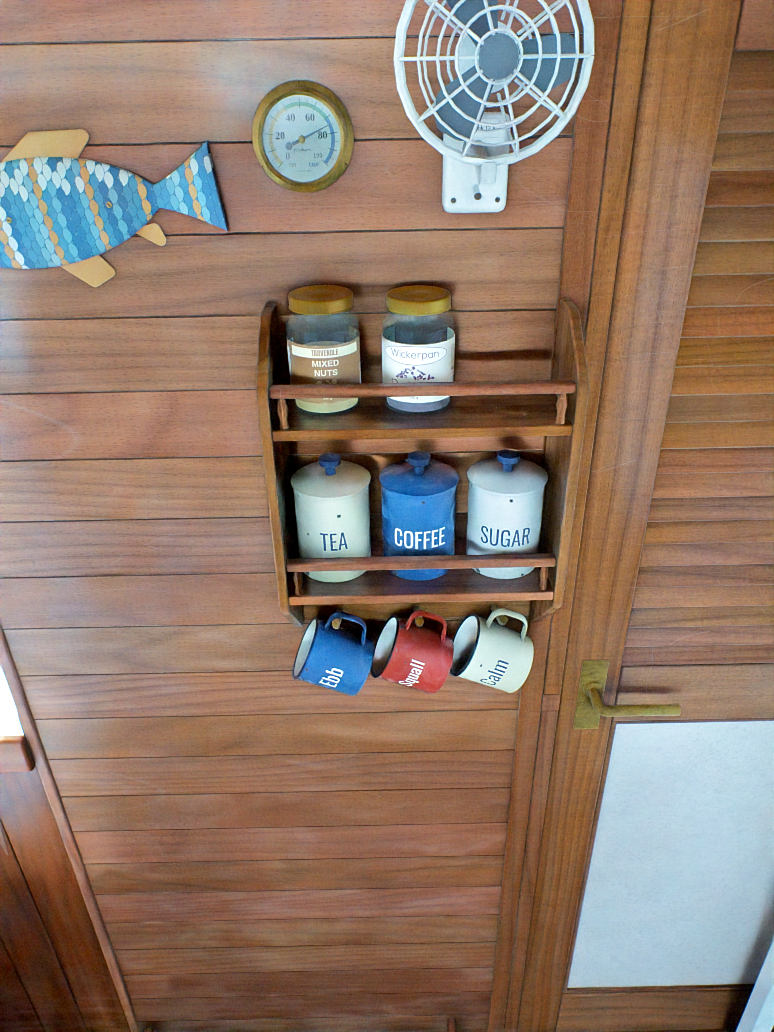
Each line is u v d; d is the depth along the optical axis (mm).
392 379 826
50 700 1166
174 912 1441
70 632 1100
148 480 978
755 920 1499
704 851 1389
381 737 1215
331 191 807
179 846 1345
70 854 1342
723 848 1385
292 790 1275
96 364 899
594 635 1118
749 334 895
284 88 752
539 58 621
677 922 1499
